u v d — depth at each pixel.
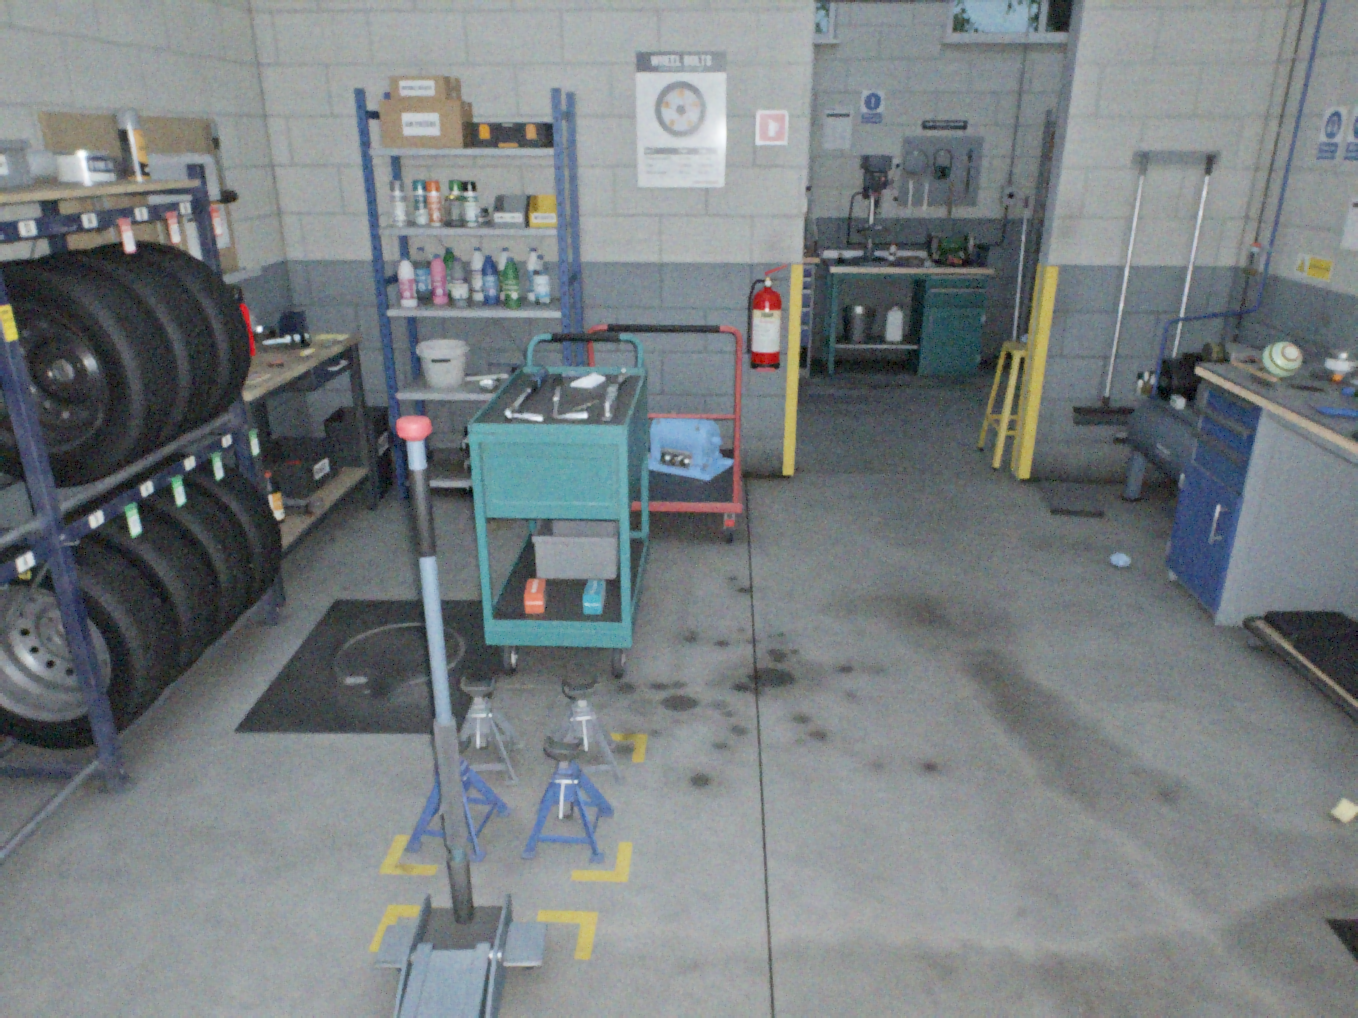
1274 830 2.510
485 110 4.524
